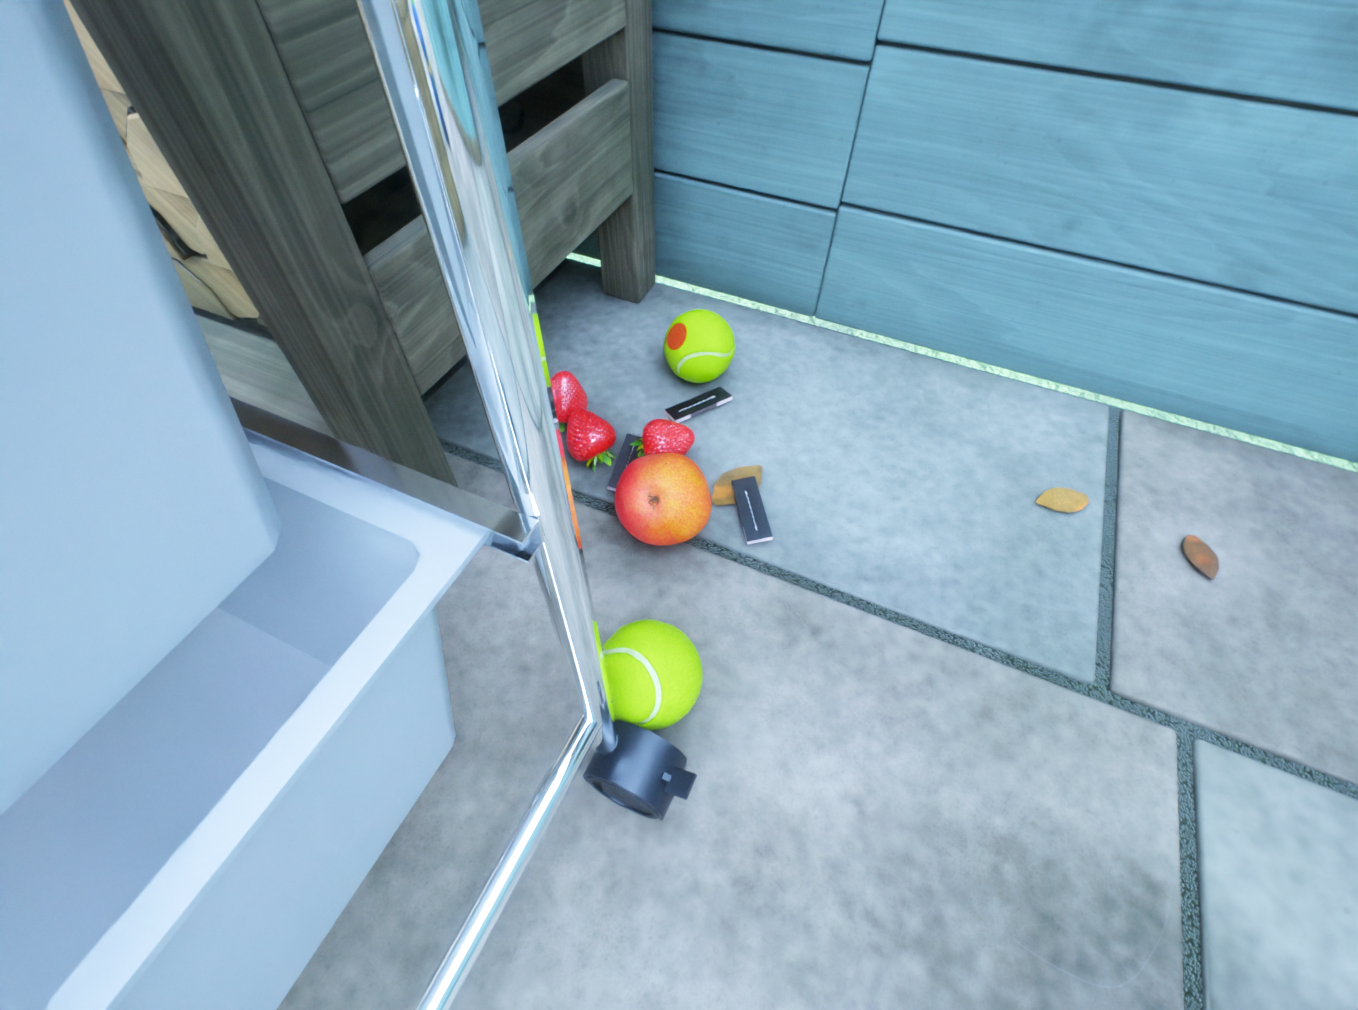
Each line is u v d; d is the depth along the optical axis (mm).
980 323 597
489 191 100
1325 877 355
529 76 403
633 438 551
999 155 494
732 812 373
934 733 403
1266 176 437
